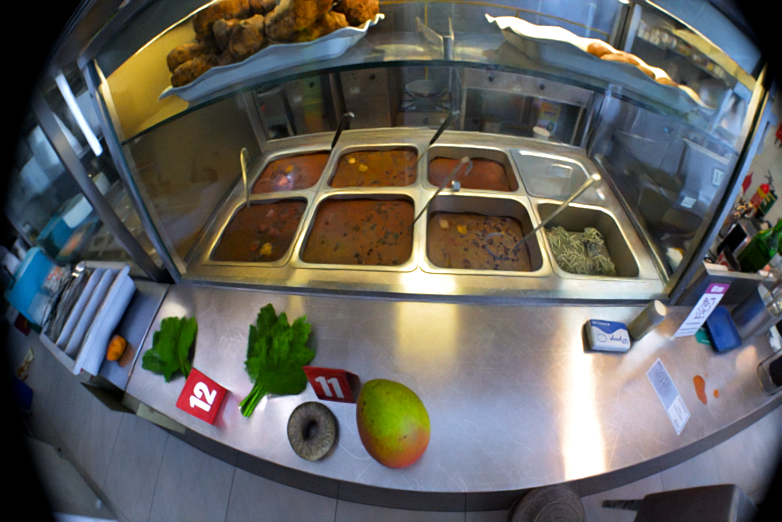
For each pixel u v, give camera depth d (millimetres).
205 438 1057
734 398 287
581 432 343
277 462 345
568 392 385
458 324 475
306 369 352
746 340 350
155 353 412
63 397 1006
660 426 314
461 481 328
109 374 403
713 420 283
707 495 322
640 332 399
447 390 409
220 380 420
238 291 541
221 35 258
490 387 406
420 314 491
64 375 1121
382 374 430
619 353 409
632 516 732
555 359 421
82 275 451
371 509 925
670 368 370
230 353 453
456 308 495
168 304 527
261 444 360
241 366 438
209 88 323
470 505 913
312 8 258
